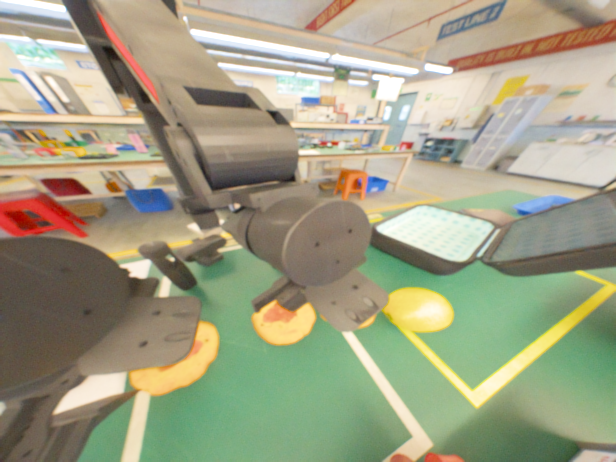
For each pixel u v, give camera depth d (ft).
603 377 0.738
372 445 0.566
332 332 0.872
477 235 1.631
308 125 7.386
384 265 1.305
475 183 11.496
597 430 0.606
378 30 14.025
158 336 0.339
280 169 0.417
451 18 12.255
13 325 0.177
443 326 0.780
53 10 3.694
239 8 11.804
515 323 0.936
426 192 9.636
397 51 6.569
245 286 1.106
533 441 0.581
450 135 17.798
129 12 0.408
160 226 5.856
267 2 11.149
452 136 17.680
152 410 0.622
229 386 0.684
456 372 0.741
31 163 3.949
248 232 0.341
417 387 0.695
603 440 0.586
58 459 0.326
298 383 0.697
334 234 0.297
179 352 0.333
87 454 0.537
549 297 1.088
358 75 8.508
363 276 0.432
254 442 0.565
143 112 0.771
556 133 12.425
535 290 1.133
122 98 15.022
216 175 0.343
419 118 19.280
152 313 0.363
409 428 0.599
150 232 5.526
